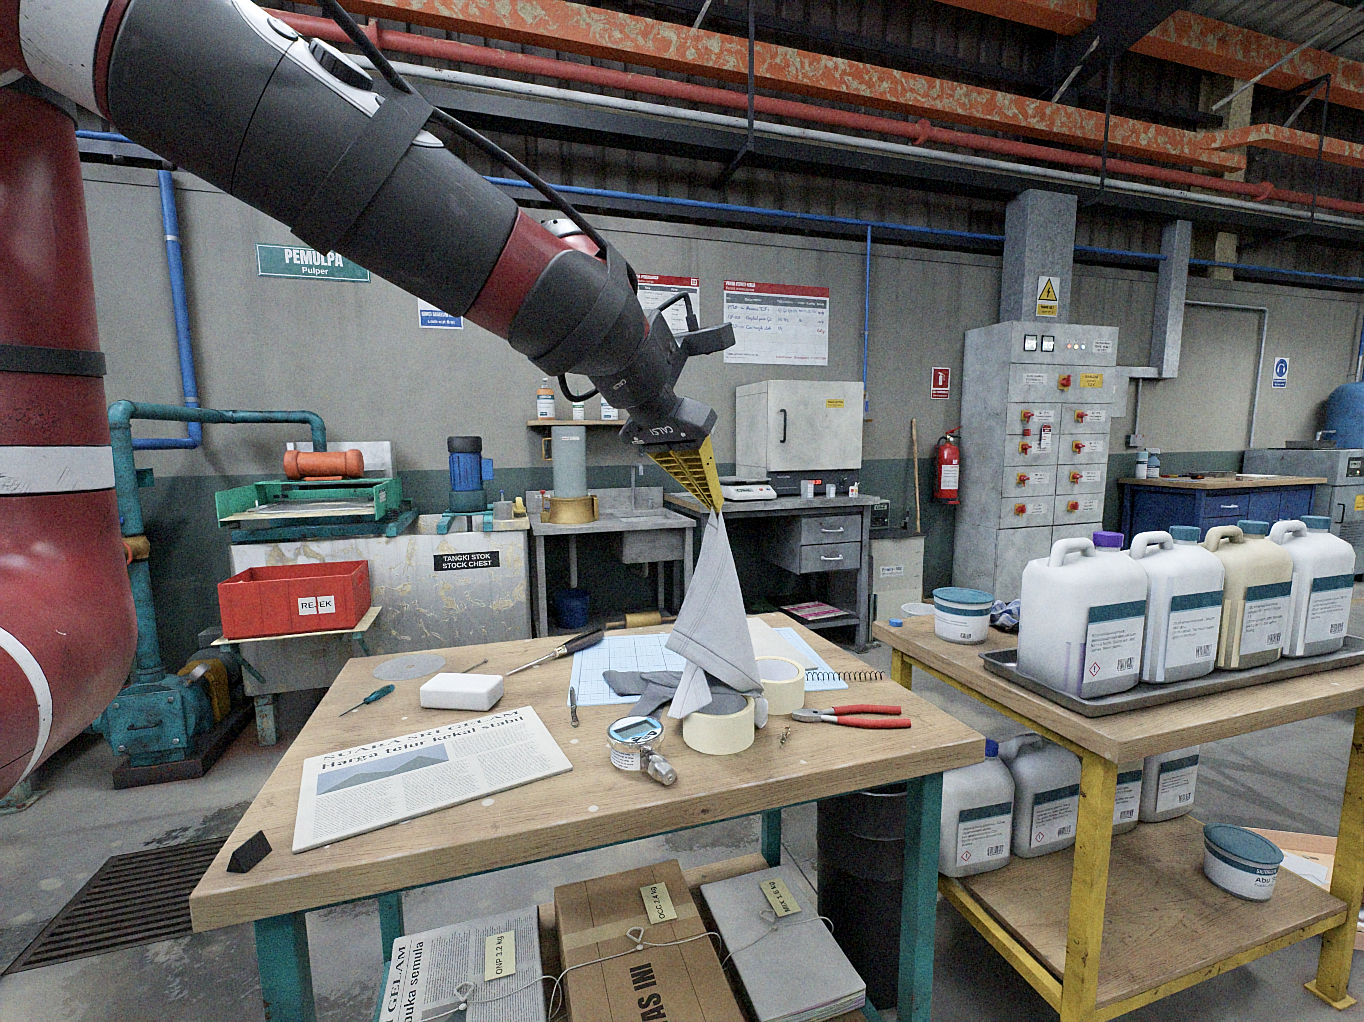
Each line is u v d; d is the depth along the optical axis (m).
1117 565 0.988
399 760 0.727
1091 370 3.783
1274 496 4.212
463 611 2.451
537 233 0.376
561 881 1.587
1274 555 1.095
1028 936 1.124
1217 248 4.518
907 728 0.806
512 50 3.126
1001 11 3.616
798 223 3.592
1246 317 4.701
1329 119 5.081
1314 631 1.152
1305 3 4.128
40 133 0.375
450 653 1.106
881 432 3.813
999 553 3.741
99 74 0.268
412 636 2.403
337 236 0.330
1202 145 4.130
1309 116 4.988
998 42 4.001
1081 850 0.959
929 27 3.834
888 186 3.886
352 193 0.315
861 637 3.222
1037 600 1.020
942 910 1.477
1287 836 1.674
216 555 2.793
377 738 0.793
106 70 0.267
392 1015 0.918
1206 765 2.108
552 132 2.938
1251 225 4.367
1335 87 4.450
